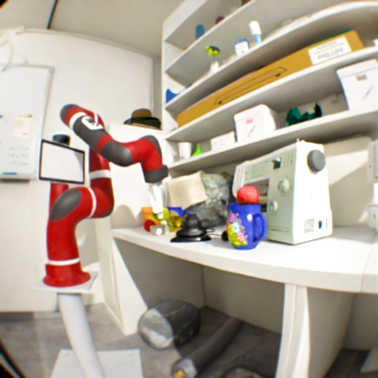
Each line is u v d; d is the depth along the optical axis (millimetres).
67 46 1451
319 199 540
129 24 1560
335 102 844
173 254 653
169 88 1568
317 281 309
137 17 1486
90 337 691
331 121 639
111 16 1408
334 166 703
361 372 430
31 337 844
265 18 971
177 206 1255
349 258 331
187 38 1565
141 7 1370
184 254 608
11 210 1150
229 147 1017
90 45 1602
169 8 1425
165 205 1466
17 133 1186
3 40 990
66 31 1428
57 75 1408
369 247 364
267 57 933
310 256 397
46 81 1329
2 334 694
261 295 1184
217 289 1485
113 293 1229
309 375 391
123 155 638
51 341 885
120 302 1144
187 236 779
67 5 1106
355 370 479
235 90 1004
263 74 869
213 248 586
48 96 1364
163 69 1546
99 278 1512
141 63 1967
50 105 1377
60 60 1417
